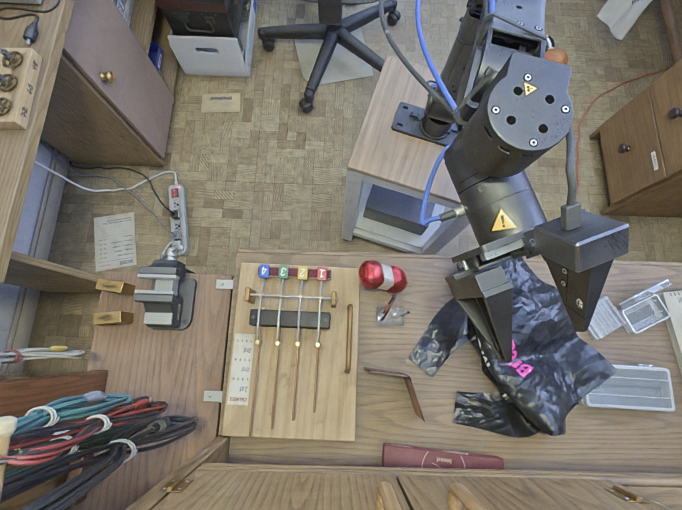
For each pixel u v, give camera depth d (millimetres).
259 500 396
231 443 663
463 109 360
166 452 675
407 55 1684
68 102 1122
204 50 1572
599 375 669
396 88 918
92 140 1334
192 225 1464
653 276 757
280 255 749
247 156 1543
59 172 1463
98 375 675
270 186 1513
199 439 681
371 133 886
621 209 1452
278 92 1621
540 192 1535
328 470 495
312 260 748
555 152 1582
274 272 701
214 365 713
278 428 652
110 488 659
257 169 1530
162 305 674
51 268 932
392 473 494
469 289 333
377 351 707
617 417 689
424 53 362
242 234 1460
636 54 1716
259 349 684
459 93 387
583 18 1759
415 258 754
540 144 264
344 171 1537
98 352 714
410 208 1237
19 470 355
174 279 683
